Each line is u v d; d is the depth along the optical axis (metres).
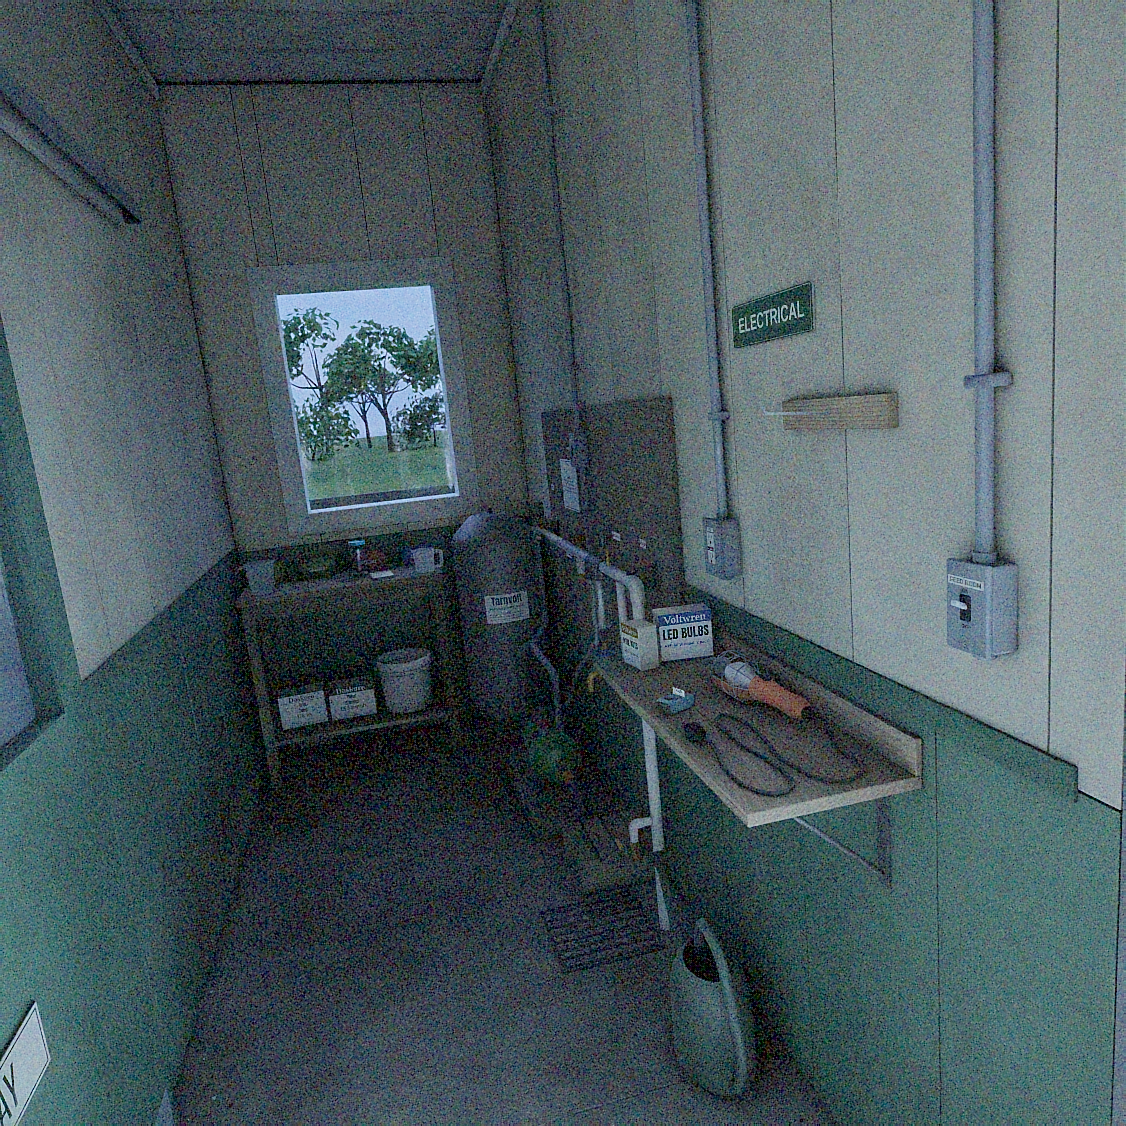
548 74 2.644
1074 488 0.882
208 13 2.862
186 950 2.163
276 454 3.706
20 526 1.368
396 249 3.696
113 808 1.791
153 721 2.162
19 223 1.731
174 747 2.319
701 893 2.293
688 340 1.841
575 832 2.679
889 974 1.385
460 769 3.543
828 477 1.355
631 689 1.709
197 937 2.278
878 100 1.103
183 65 3.250
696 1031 1.746
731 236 1.570
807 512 1.437
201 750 2.613
